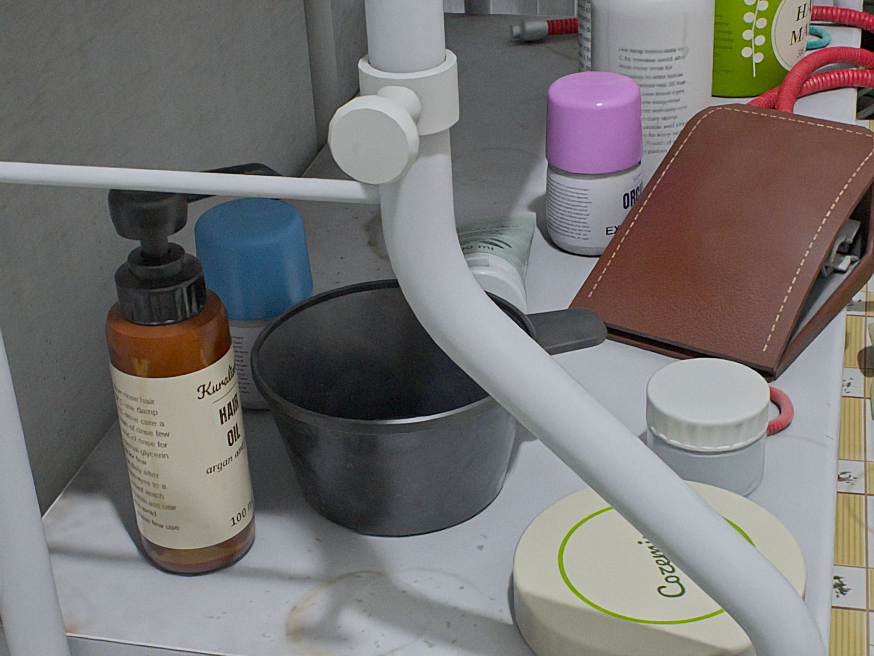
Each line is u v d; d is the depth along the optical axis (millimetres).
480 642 527
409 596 549
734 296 668
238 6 800
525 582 523
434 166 402
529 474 609
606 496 437
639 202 727
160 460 538
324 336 622
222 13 780
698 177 714
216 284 630
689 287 680
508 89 961
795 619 445
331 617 542
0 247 588
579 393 430
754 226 681
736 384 587
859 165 696
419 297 419
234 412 545
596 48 804
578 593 517
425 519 573
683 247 692
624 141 735
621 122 730
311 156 928
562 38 1035
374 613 542
